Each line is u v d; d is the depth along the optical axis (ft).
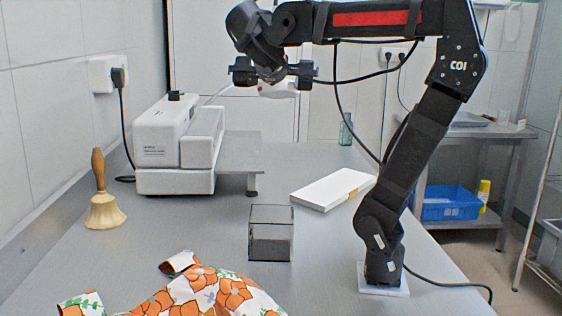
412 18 1.641
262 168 3.108
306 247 2.439
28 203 2.206
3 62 1.961
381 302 1.963
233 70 2.435
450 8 1.523
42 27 2.330
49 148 2.440
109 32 3.454
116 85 3.195
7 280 1.861
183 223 2.671
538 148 7.912
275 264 2.249
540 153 7.854
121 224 2.620
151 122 2.843
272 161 3.987
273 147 4.455
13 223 2.062
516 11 7.868
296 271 2.192
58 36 2.531
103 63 3.042
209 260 2.261
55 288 1.958
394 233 2.128
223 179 3.468
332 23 1.826
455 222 7.722
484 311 1.919
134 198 3.019
